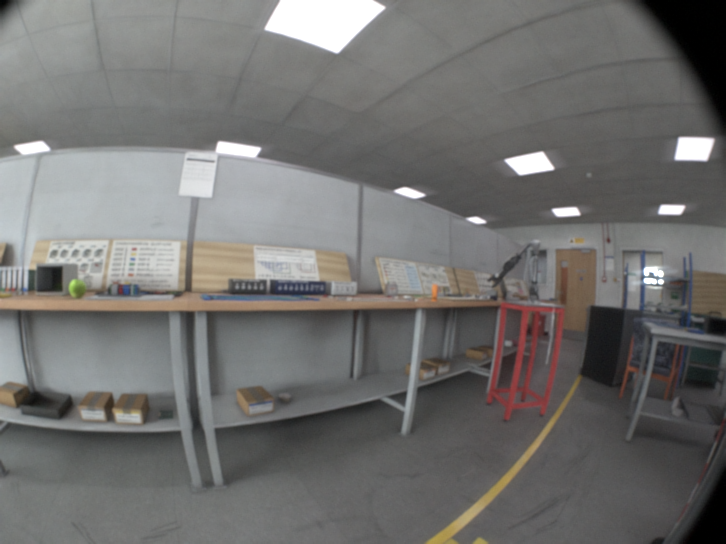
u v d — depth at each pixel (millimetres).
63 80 889
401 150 2880
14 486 372
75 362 1110
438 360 2224
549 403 1686
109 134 1992
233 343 1623
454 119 2017
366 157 3186
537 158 2253
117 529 528
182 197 1389
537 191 3169
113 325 1242
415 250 2329
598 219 3362
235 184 1540
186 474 999
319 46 1295
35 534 254
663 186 1248
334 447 1404
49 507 423
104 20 571
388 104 1976
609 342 1779
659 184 1283
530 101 1381
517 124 1775
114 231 1203
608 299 3417
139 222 1277
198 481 917
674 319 1283
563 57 750
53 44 482
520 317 3786
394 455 1313
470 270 2816
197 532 667
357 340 2001
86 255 1073
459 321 2768
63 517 427
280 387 1800
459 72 1353
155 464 1005
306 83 1743
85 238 1110
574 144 1668
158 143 2500
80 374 1127
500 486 909
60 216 998
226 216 1536
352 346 2061
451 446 1348
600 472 697
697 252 1284
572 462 887
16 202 787
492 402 1896
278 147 2975
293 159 3344
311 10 951
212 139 2634
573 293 4199
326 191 1853
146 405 1156
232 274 1477
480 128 2051
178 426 1106
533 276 1612
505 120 1784
